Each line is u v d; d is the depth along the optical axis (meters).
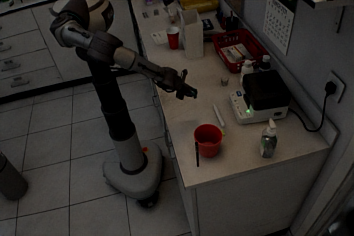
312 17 0.999
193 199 1.073
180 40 1.663
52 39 2.436
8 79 2.585
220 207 1.180
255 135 1.121
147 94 2.707
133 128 1.598
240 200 1.180
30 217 1.908
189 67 1.472
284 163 1.048
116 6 2.378
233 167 1.027
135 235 1.775
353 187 1.055
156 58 1.555
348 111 0.927
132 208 1.905
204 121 1.197
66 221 1.874
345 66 0.890
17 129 2.527
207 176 1.010
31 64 2.547
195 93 1.017
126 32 2.566
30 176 2.154
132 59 0.797
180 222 1.810
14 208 1.963
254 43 1.469
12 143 2.411
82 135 2.407
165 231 1.777
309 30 1.038
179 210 1.866
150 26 1.811
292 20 1.125
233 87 1.332
